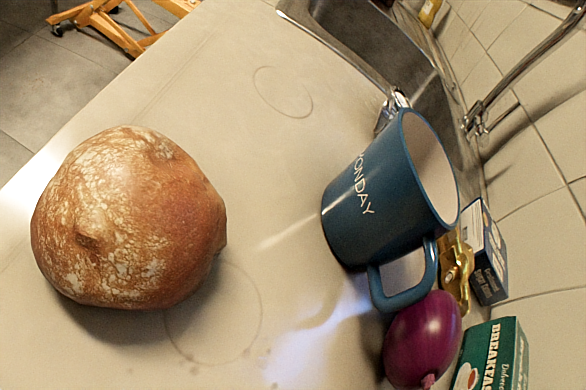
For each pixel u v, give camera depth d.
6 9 1.800
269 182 0.190
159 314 0.161
